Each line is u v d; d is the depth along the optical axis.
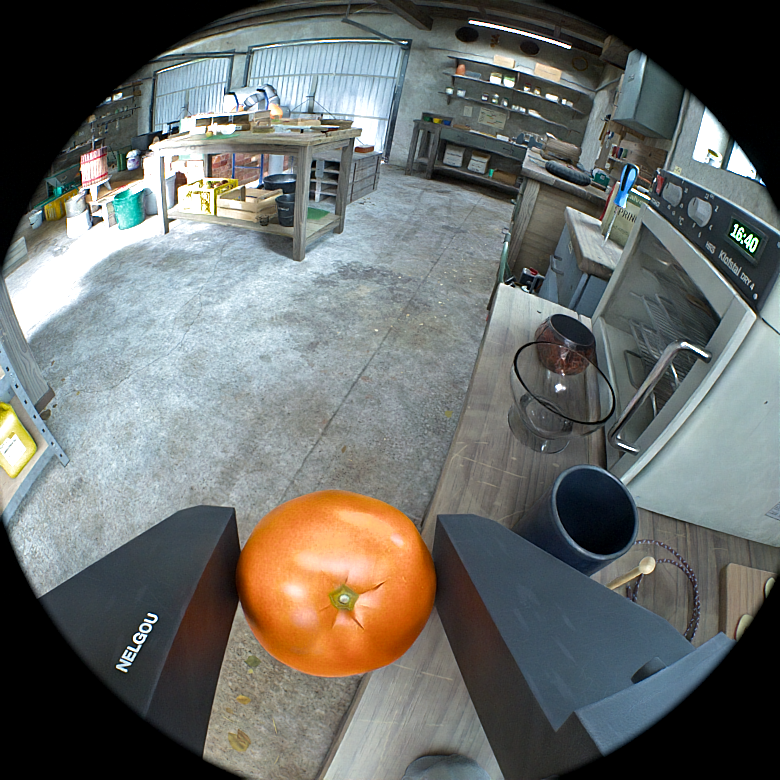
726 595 0.250
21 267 1.917
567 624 0.054
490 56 3.236
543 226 1.750
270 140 1.646
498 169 4.259
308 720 0.658
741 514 0.283
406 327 1.874
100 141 4.009
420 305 2.041
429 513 0.322
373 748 0.167
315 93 4.269
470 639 0.065
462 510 0.326
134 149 4.366
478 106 3.841
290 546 0.076
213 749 0.508
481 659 0.058
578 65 2.899
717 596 0.263
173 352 1.498
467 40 3.136
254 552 0.077
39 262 1.985
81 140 3.769
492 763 0.160
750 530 0.292
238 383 1.440
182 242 2.279
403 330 1.852
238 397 1.390
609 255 0.707
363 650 0.069
